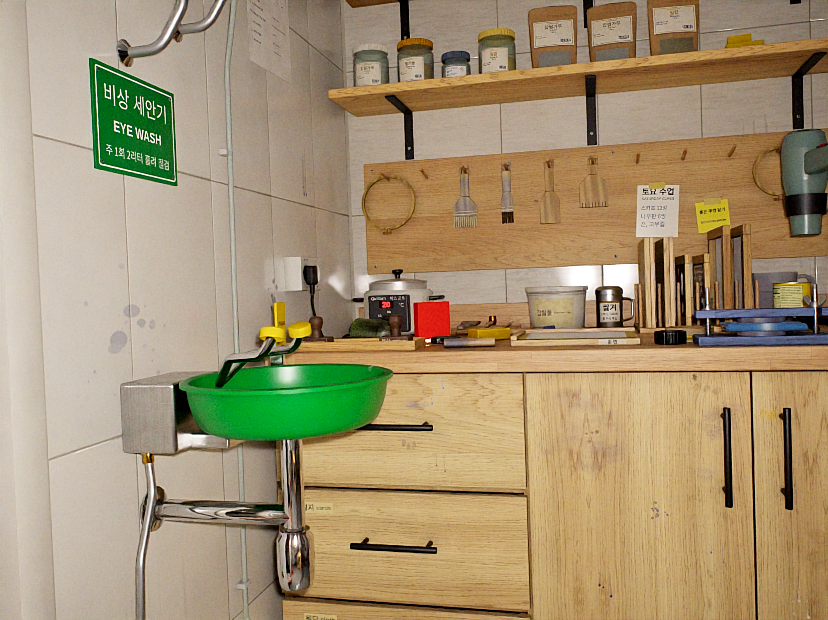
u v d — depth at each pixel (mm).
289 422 915
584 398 1319
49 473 900
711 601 1279
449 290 1985
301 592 1463
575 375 1321
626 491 1307
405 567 1410
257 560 1437
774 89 1777
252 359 998
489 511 1367
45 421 887
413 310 1777
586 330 1556
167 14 1184
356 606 1437
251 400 908
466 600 1383
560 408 1330
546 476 1340
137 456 1074
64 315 934
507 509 1359
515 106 1926
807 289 1540
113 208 1035
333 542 1444
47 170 912
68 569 928
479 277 1964
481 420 1365
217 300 1314
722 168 1795
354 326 1633
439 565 1394
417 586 1405
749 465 1257
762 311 1275
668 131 1838
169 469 1152
